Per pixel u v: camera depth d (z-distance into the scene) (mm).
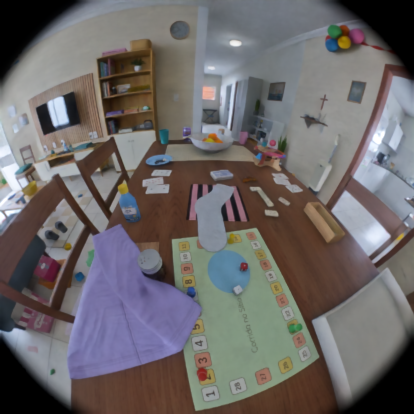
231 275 290
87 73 1177
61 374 270
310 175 2000
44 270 589
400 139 1569
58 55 763
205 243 349
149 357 154
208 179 602
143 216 410
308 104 1703
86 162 458
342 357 125
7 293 105
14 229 168
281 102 2337
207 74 5614
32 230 227
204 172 651
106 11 593
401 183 1793
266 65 2408
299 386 109
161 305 228
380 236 1357
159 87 1649
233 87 4618
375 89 631
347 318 185
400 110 1276
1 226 395
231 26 1412
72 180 1977
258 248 347
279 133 2522
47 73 861
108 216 611
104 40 925
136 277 256
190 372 144
